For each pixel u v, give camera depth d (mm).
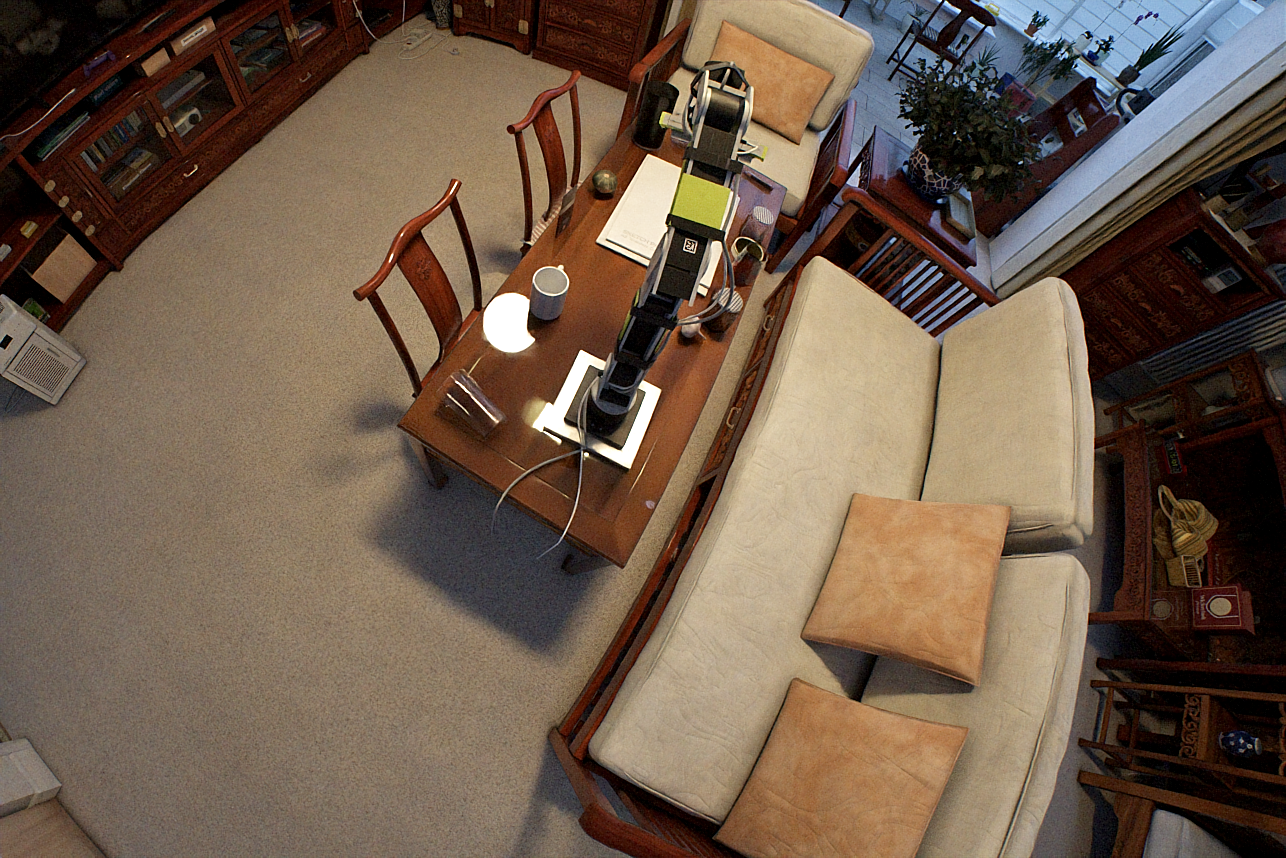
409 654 1382
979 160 921
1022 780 422
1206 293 808
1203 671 689
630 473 991
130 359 1757
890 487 1075
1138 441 1136
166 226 2005
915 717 638
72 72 1325
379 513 1529
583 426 967
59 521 1531
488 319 1120
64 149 1360
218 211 2012
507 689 1341
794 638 959
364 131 2155
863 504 1012
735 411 1483
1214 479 965
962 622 647
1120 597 1006
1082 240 1213
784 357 1234
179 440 1629
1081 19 1859
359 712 1323
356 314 1777
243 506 1544
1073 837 890
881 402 1151
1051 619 514
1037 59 2217
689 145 539
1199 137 652
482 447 1018
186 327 1794
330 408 1653
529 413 1041
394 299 1794
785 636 963
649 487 979
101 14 1231
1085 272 1257
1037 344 774
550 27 2138
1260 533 808
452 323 1234
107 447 1629
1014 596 608
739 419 1371
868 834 546
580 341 1096
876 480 1086
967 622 640
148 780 1223
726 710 918
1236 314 742
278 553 1490
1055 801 966
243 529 1518
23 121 1231
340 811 1214
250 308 1808
